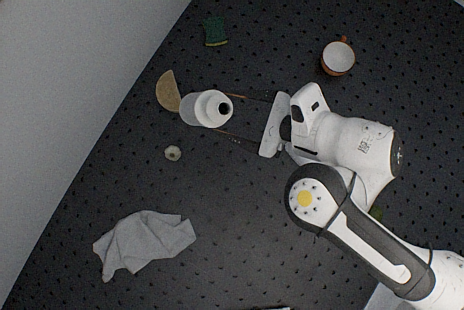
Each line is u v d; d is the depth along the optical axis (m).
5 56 0.635
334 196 0.550
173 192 1.210
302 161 1.182
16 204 0.944
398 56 1.278
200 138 1.234
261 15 1.294
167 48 1.276
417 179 1.220
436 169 1.224
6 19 0.587
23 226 1.042
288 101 0.743
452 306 0.492
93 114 1.104
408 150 1.233
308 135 0.663
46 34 0.712
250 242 1.190
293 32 1.286
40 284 1.176
